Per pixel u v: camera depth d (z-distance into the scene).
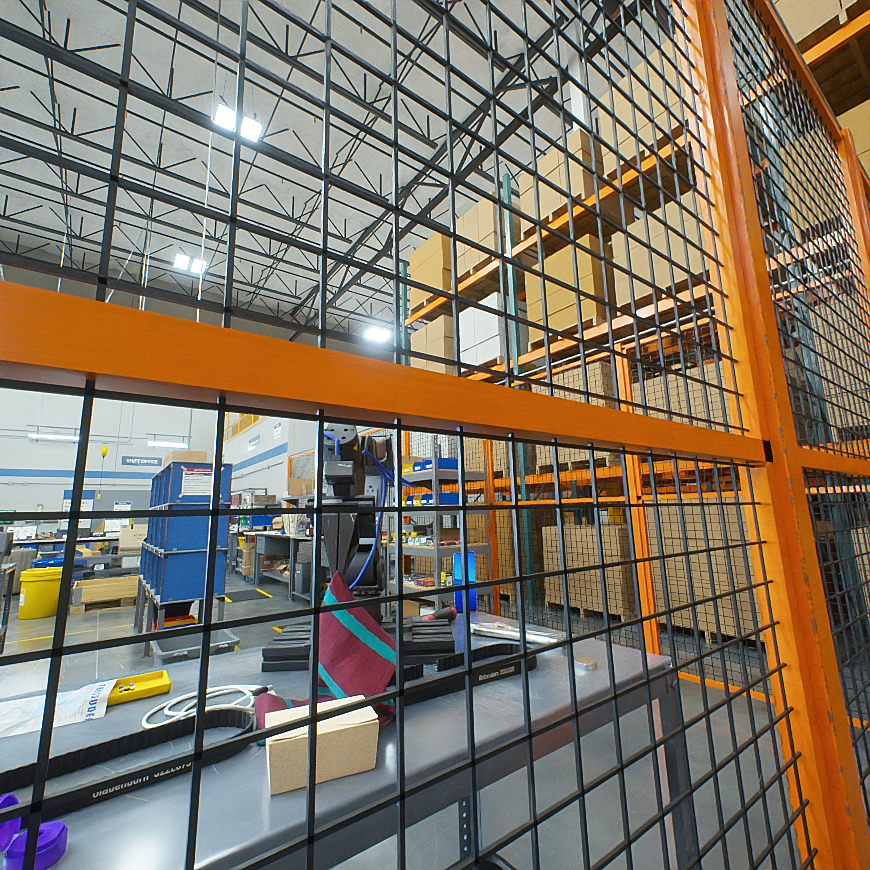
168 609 4.250
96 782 0.168
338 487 0.679
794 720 0.552
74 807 0.424
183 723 0.562
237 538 9.569
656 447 0.433
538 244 0.393
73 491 0.176
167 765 0.180
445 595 3.612
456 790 0.497
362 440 0.826
